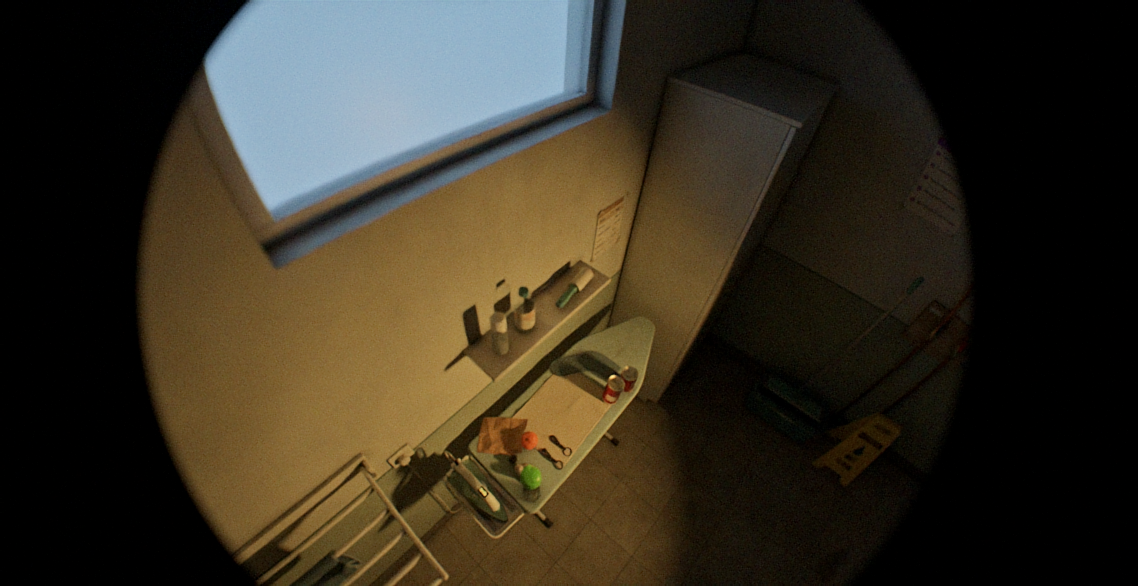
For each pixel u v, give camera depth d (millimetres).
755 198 1287
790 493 2130
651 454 2302
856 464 2045
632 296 2036
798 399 2345
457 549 1887
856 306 1951
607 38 996
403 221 761
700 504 2095
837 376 2258
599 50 1034
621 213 1596
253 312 600
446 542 1908
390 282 819
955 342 1585
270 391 705
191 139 403
